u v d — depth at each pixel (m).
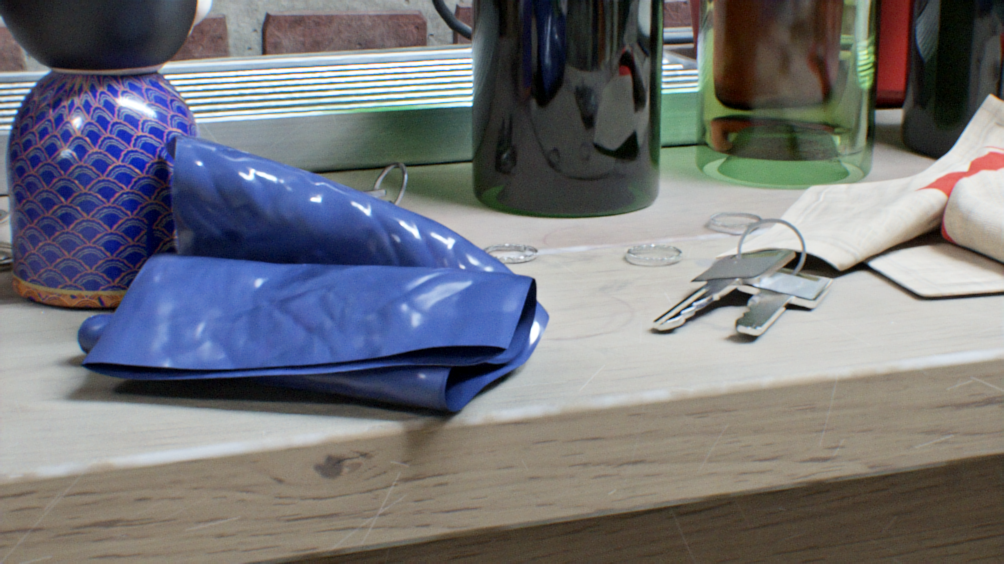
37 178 0.589
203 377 0.507
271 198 0.553
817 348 0.564
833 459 0.550
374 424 0.498
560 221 0.715
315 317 0.518
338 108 0.818
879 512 0.598
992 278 0.630
